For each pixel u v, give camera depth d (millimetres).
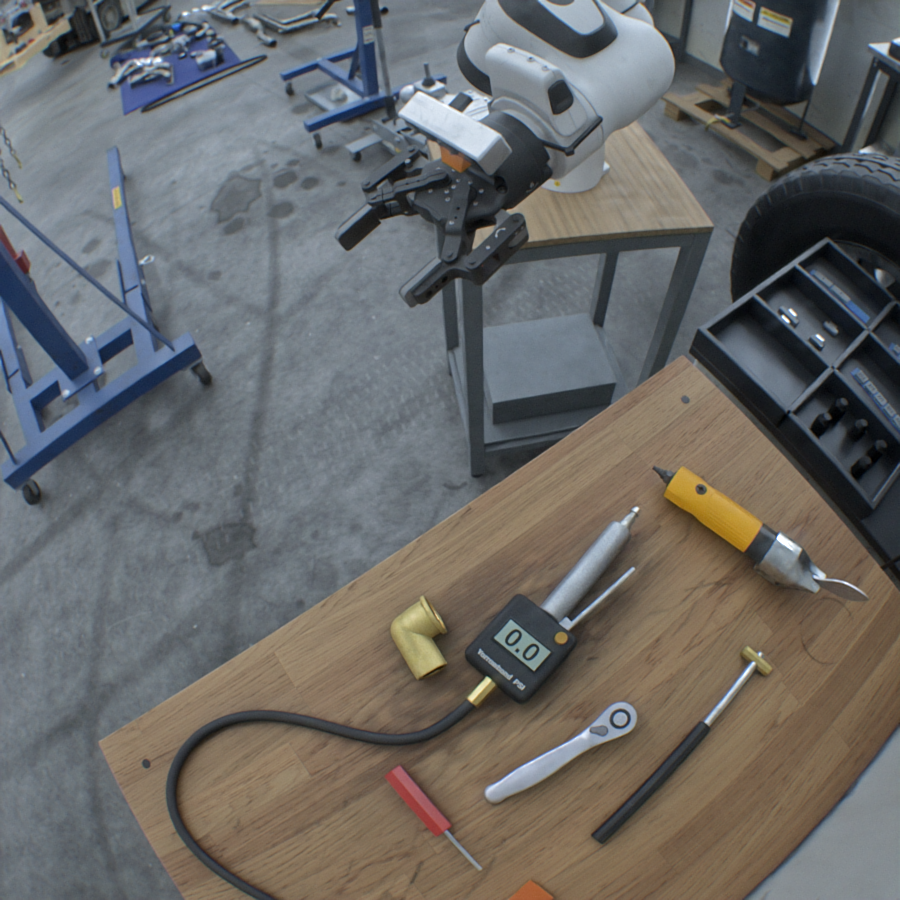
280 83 2980
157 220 2369
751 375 792
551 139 424
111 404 1666
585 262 2088
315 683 577
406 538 1608
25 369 1804
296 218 2279
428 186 442
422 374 1865
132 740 538
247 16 3627
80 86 3568
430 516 1637
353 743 546
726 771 510
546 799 512
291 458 1738
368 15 2120
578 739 520
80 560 1587
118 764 523
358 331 1961
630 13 704
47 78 3951
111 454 1769
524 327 1623
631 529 648
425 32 3263
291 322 1996
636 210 1004
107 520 1653
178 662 1442
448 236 426
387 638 600
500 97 429
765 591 603
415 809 496
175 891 1114
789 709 535
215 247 2228
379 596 622
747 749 519
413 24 3360
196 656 1452
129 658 1442
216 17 3851
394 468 1711
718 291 2016
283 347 1943
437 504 1653
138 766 524
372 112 2694
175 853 476
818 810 472
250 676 580
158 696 1392
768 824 474
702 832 480
